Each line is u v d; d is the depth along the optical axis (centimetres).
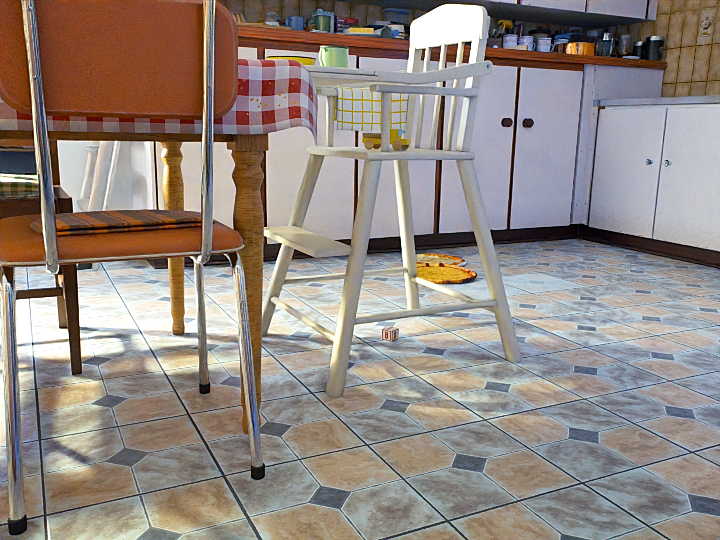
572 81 378.4
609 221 381.8
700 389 174.0
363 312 237.6
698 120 328.0
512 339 189.4
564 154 386.1
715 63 376.8
